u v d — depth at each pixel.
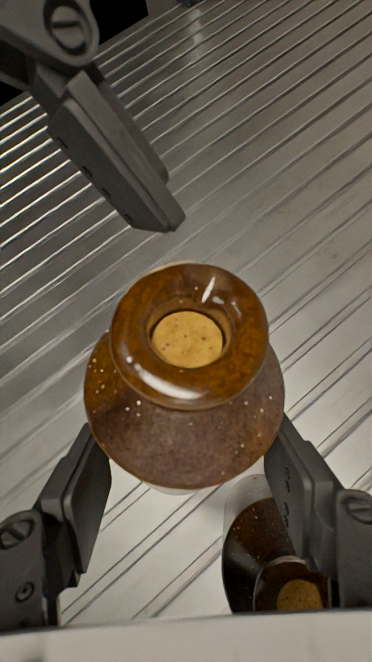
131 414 0.081
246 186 0.396
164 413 0.077
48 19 0.055
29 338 0.359
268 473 0.113
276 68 0.484
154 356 0.063
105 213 0.419
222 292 0.074
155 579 0.246
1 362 0.352
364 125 0.404
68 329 0.356
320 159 0.393
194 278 0.075
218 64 0.523
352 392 0.276
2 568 0.061
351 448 0.259
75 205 0.436
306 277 0.330
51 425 0.312
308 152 0.410
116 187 0.080
